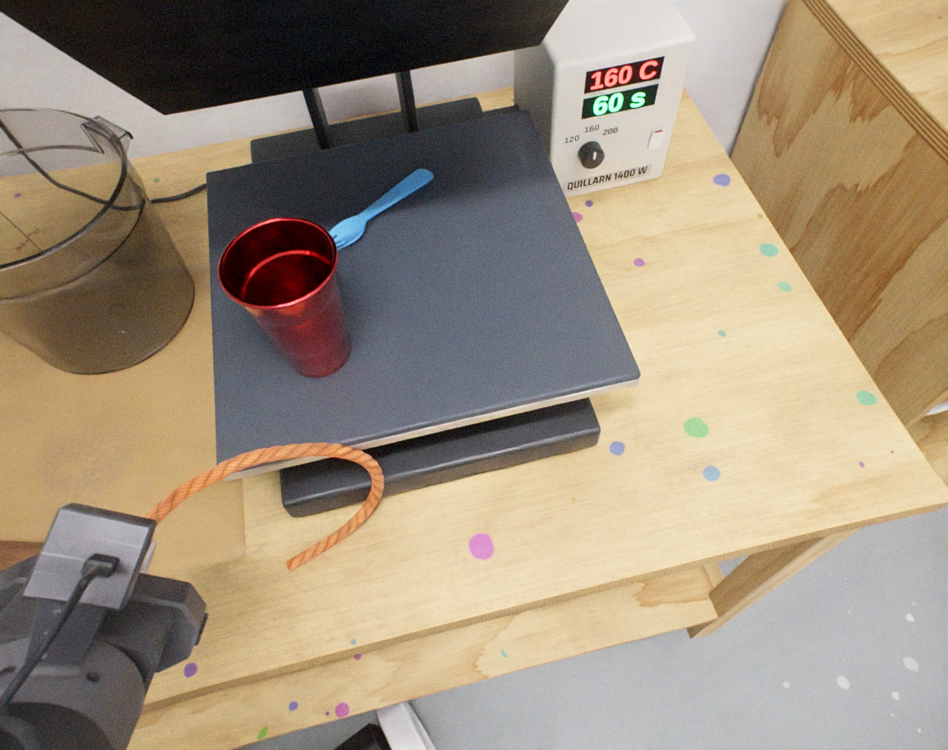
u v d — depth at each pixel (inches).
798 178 42.09
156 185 37.05
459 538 25.91
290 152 34.98
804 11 38.70
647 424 28.01
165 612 16.46
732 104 46.19
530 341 24.35
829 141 38.63
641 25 29.21
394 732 44.56
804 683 51.73
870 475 26.40
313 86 25.82
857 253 38.35
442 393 23.40
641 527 25.78
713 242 32.91
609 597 47.25
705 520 25.79
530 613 46.96
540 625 46.52
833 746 49.74
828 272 41.24
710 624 48.34
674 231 33.41
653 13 29.60
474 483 27.04
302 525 26.52
